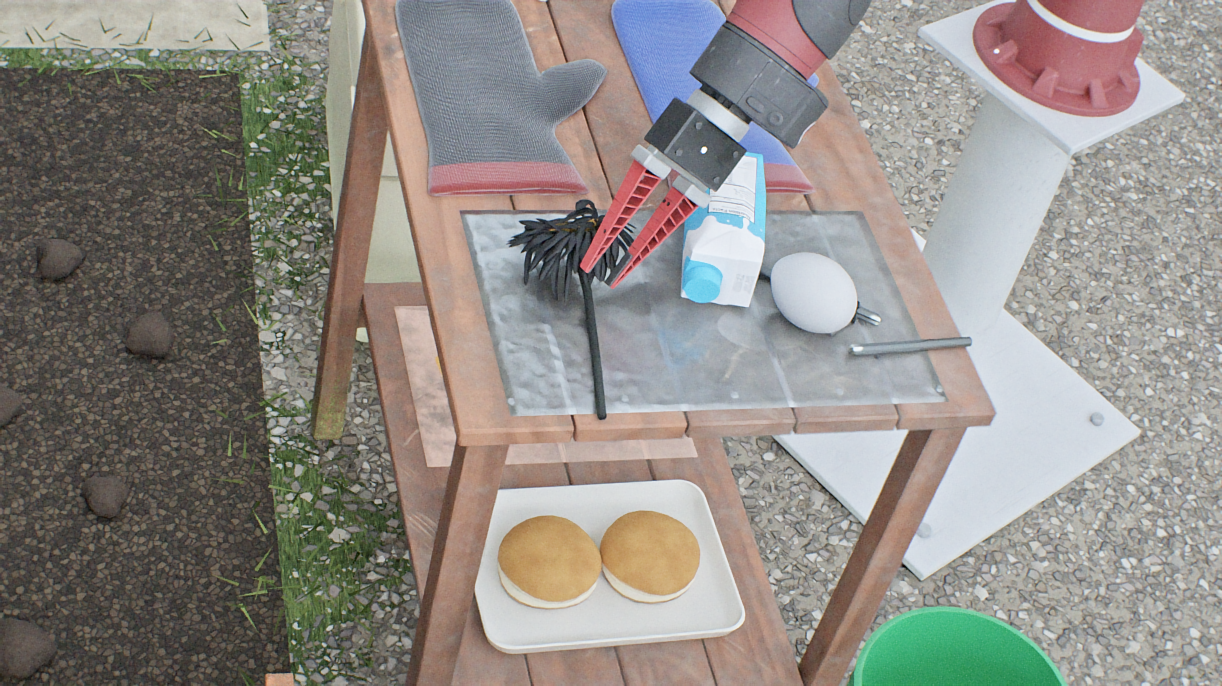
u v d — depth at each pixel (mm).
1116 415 2596
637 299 1606
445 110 1722
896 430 2490
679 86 1814
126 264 2454
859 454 2447
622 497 2012
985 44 2142
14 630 1976
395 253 2310
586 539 1919
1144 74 2192
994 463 2483
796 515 2374
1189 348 2757
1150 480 2542
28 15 2783
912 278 1698
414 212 1631
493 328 1550
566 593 1873
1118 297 2806
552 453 2046
